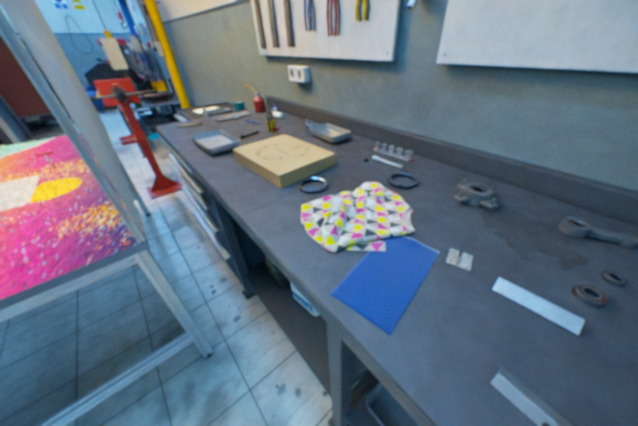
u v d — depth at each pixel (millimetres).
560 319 397
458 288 459
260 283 1346
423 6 801
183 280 1601
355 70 1108
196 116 1899
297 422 994
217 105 2224
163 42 2809
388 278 478
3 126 3577
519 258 519
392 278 478
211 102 2838
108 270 749
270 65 1612
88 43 5280
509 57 661
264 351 1225
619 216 618
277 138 1045
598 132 616
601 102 592
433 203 698
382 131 1079
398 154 966
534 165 734
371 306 428
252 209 688
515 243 557
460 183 744
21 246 760
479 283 468
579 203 667
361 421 851
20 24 514
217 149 1005
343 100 1238
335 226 571
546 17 582
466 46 725
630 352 361
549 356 359
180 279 1608
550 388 326
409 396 323
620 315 410
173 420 1006
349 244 547
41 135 4131
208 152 1007
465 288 459
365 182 787
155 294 1514
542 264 504
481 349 368
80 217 884
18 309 642
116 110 5690
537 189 728
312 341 1081
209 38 2178
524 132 729
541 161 726
